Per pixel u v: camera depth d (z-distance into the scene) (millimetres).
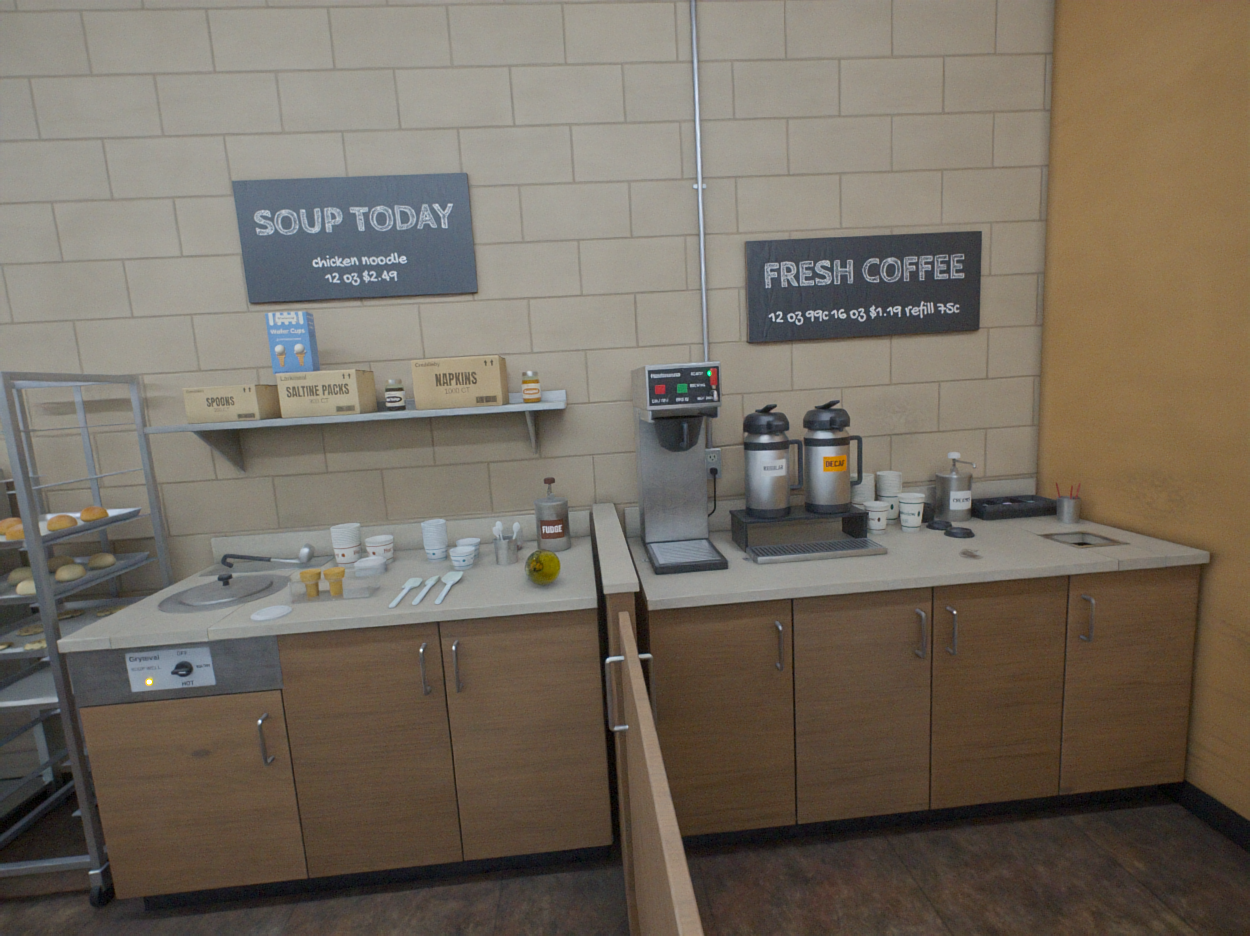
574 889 1780
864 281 2311
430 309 2224
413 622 1644
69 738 1748
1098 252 2133
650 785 787
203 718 1660
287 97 2094
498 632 1691
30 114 2041
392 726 1704
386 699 1692
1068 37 2196
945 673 1814
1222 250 1730
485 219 2197
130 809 1679
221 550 2265
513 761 1747
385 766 1719
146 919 1764
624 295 2271
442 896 1783
